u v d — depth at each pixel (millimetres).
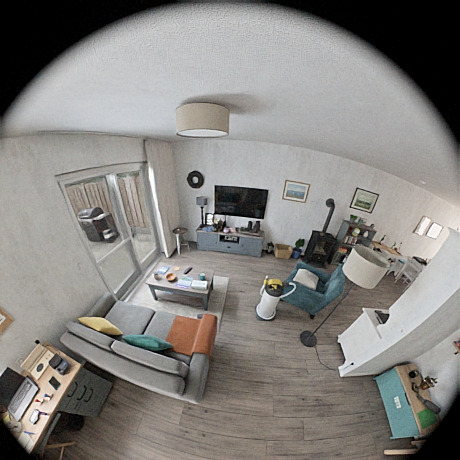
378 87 304
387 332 1126
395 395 1006
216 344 1970
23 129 489
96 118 821
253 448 1022
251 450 1008
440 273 667
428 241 2682
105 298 1752
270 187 3068
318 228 3401
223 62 401
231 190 3206
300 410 1285
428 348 962
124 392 1359
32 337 906
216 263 3459
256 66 413
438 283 678
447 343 786
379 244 3091
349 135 1041
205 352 1319
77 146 1099
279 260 3656
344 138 1182
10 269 729
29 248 885
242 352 1886
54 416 629
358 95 420
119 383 1428
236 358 1820
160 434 1083
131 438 1000
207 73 487
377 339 1227
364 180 2465
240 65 416
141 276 2928
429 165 786
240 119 1259
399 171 1637
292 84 510
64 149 976
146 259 3186
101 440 909
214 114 847
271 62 371
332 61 276
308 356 1804
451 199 1479
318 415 1213
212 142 2678
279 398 1414
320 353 1823
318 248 3484
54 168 949
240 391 1495
